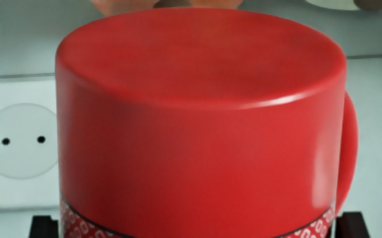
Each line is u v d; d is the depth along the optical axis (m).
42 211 0.600
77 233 0.280
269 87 0.256
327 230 0.286
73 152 0.271
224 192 0.256
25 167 0.603
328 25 0.663
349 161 0.342
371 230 0.598
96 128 0.260
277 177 0.260
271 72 0.266
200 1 0.596
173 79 0.259
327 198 0.280
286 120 0.255
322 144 0.268
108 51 0.278
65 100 0.269
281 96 0.252
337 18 0.666
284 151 0.258
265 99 0.250
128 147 0.256
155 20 0.305
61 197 0.287
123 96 0.252
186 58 0.274
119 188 0.262
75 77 0.263
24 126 0.615
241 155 0.253
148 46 0.283
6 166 0.603
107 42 0.285
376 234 0.597
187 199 0.257
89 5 0.668
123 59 0.272
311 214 0.274
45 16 0.663
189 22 0.303
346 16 0.667
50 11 0.665
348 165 0.342
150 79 0.259
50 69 0.645
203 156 0.252
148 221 0.261
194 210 0.258
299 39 0.291
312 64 0.272
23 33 0.657
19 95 0.626
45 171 0.602
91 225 0.273
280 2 0.671
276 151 0.257
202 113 0.248
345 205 0.605
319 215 0.278
